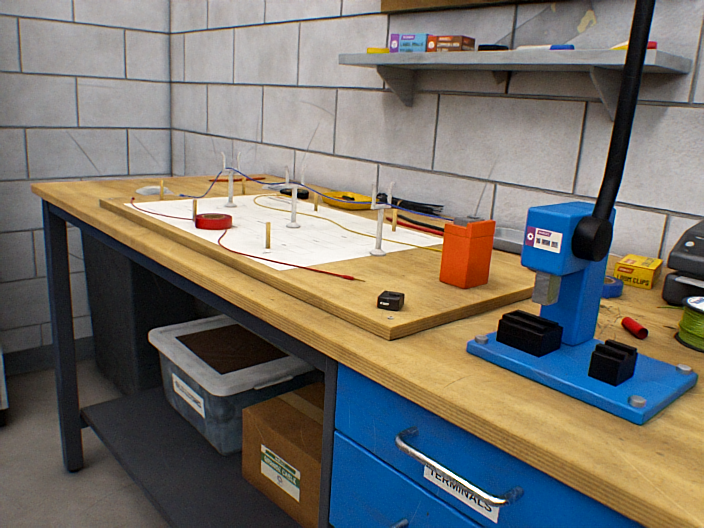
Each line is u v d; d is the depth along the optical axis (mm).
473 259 833
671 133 1096
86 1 2272
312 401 1557
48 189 1522
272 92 2021
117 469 1862
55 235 1626
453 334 717
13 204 2273
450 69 1441
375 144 1684
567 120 1247
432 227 1322
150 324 2175
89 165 2430
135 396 1919
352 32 1694
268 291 832
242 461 1537
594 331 686
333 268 900
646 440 504
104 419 1772
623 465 465
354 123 1738
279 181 1921
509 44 1325
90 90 2363
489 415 531
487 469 554
